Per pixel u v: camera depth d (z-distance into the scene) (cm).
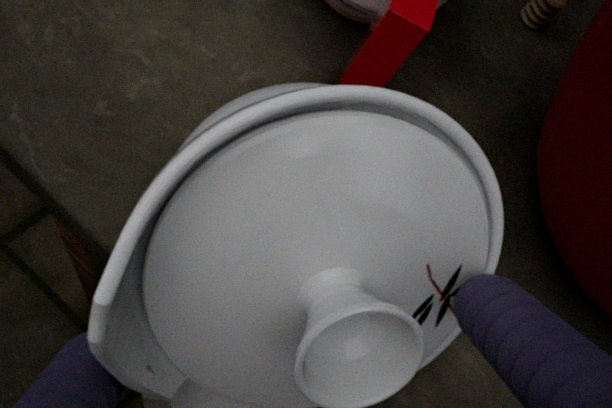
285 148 10.2
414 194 11.2
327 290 10.9
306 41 30.9
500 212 12.5
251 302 11.3
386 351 10.9
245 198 10.4
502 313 10.4
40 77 25.0
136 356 11.3
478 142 32.5
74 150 24.4
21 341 95.9
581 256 25.8
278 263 11.0
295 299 11.4
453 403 26.0
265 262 10.9
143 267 11.0
